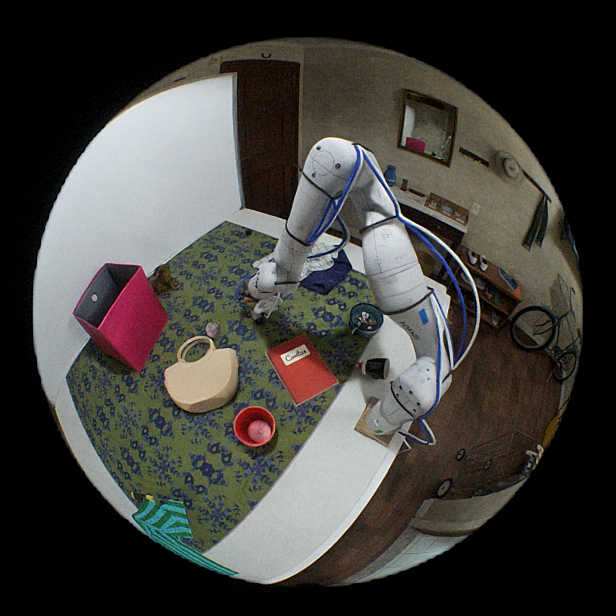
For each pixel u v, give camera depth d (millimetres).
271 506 478
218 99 750
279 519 451
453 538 609
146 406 628
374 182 344
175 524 355
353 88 1366
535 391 1379
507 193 1234
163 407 637
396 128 1517
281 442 605
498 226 1520
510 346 1753
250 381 722
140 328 692
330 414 664
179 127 709
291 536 412
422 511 905
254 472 542
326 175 313
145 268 1001
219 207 1260
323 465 565
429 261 2192
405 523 911
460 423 1351
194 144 857
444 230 1644
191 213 1106
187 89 537
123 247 823
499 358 1677
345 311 906
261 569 289
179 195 974
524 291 1651
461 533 400
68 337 631
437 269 2279
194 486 486
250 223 1299
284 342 816
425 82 887
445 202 1723
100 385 637
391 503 1039
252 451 583
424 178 1733
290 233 432
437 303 349
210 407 634
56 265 454
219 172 1110
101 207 602
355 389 714
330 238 1208
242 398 685
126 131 452
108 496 287
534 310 1356
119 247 802
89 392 602
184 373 644
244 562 307
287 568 307
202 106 713
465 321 315
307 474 547
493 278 1622
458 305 2073
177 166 859
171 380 625
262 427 623
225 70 825
